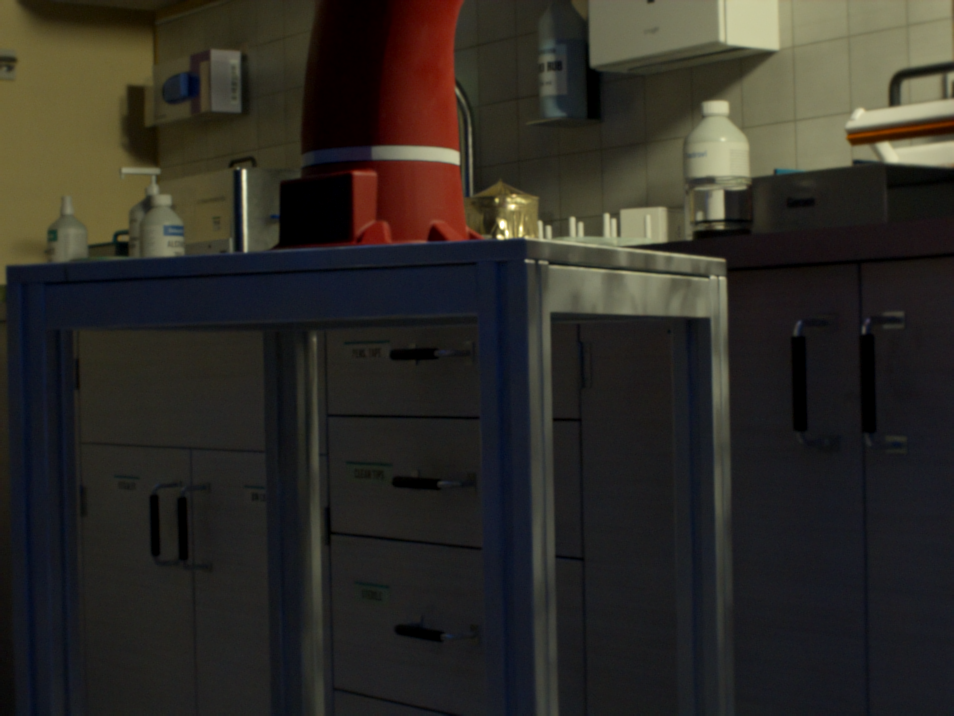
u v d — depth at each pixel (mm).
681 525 1762
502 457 1414
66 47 4006
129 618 2968
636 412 2044
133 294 1556
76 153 4016
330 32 1635
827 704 1834
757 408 1903
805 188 1990
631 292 1582
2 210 3917
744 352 1917
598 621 2096
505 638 1412
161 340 2873
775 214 2024
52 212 3982
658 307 1635
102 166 4051
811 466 1847
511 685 1414
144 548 2925
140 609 2939
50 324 1593
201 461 2782
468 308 1423
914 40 2482
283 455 1957
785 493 1875
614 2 2776
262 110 3762
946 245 1677
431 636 2264
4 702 3352
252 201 3260
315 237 1644
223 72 3778
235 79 3794
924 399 1737
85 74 4031
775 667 1887
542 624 1422
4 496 3335
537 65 3092
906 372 1753
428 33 1631
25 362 1609
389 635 2412
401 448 2386
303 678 1941
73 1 3956
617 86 2940
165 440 2867
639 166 2904
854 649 1806
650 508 2028
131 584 2961
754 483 1908
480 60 3210
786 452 1873
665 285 1651
